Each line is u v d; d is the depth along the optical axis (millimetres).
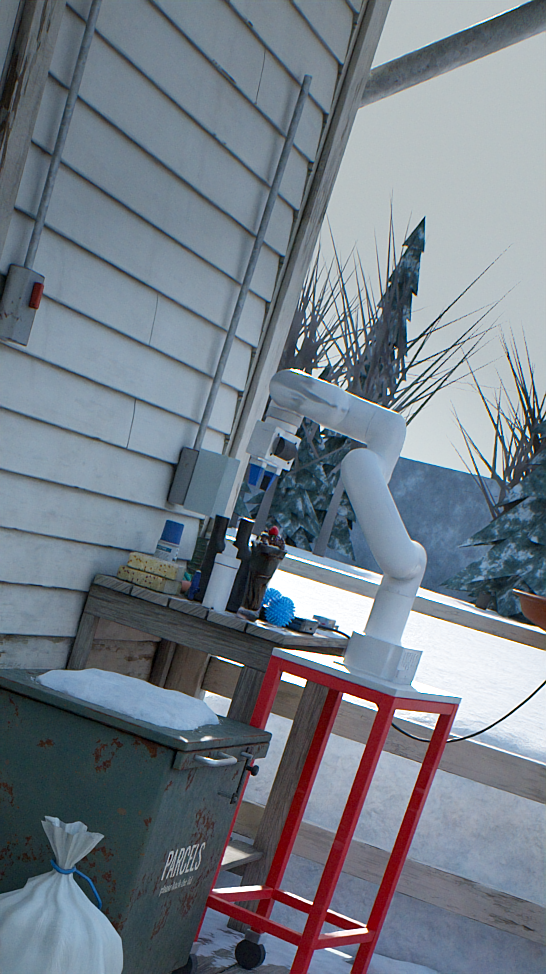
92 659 4266
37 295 3251
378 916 4106
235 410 4561
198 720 3616
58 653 4068
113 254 3606
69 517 3862
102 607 4076
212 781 3637
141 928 3549
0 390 3372
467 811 4735
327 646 4262
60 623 4010
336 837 3795
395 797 4799
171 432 4222
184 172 3775
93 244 3511
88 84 3281
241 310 4255
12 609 3760
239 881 4827
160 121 3603
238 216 4120
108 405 3850
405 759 4866
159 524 4361
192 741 3361
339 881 4751
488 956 4609
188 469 4301
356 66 4406
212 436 4490
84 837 3252
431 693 3867
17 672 3580
